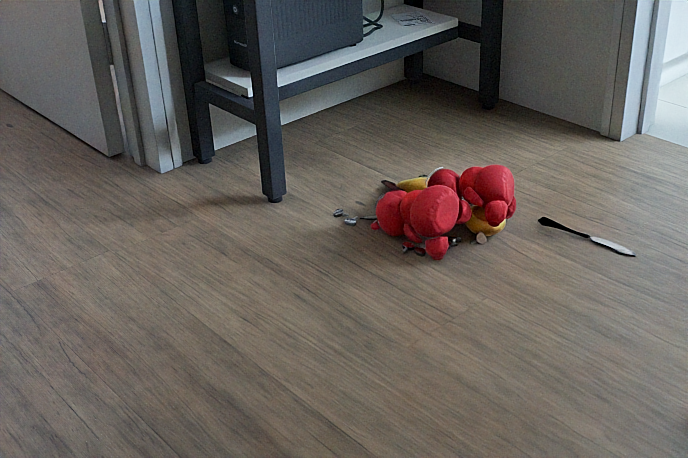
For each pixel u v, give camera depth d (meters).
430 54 2.183
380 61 1.842
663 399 1.144
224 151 1.866
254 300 1.381
